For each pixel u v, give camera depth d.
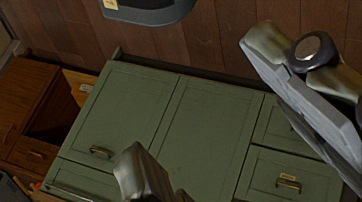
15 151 2.395
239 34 2.050
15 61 2.790
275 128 1.988
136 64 2.453
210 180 1.910
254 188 1.850
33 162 2.328
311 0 1.748
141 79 2.298
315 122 0.127
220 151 1.978
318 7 1.759
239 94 2.122
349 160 0.119
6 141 2.443
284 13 1.853
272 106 2.049
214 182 1.901
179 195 0.175
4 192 2.399
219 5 1.965
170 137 2.070
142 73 2.313
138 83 2.287
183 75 2.279
